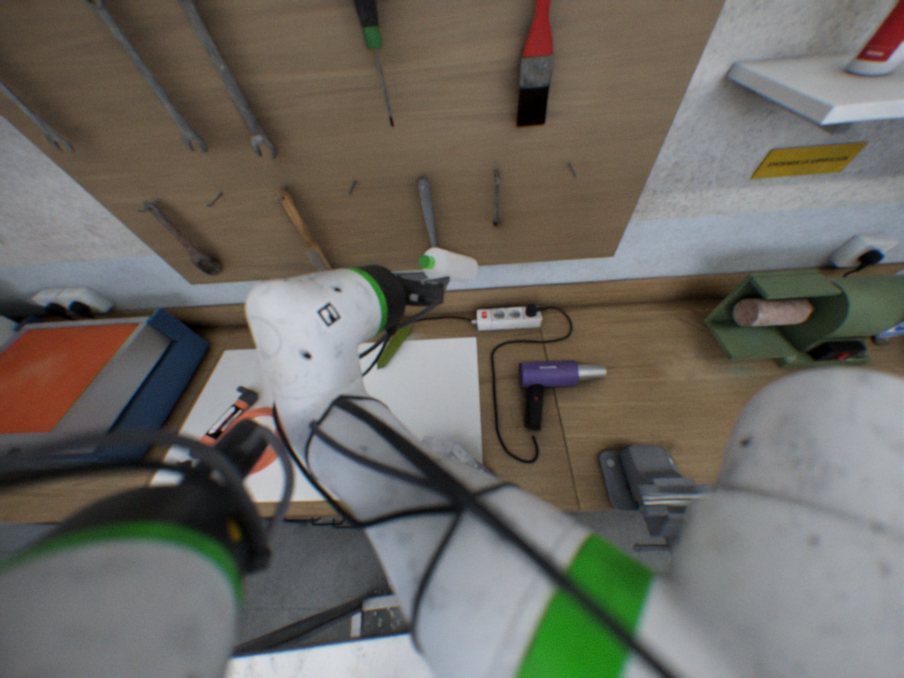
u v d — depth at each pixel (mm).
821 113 388
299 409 319
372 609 1262
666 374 825
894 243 772
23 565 105
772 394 192
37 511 734
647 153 612
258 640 644
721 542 146
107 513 140
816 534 125
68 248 807
